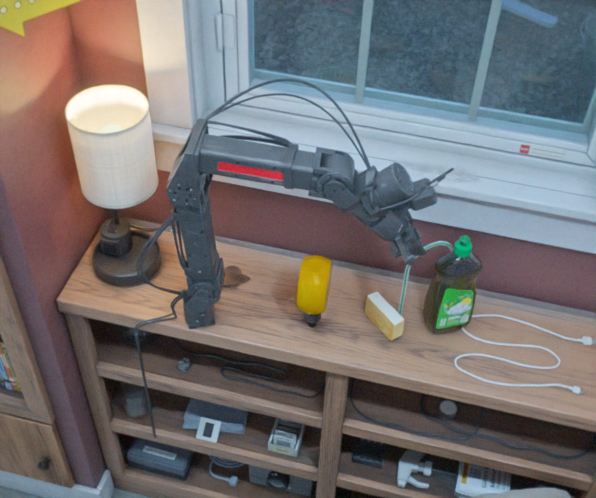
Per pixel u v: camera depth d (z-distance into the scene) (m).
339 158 1.349
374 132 1.592
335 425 1.776
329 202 1.675
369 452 1.969
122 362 1.864
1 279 1.570
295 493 2.178
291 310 1.681
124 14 1.481
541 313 1.695
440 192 1.527
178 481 2.193
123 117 1.585
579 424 1.538
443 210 1.590
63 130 1.579
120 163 1.486
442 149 1.580
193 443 1.988
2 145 1.377
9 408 1.926
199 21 1.500
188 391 1.830
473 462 1.744
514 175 1.539
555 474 1.700
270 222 1.758
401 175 1.353
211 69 1.585
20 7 1.282
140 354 1.710
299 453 1.977
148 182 1.561
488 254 1.666
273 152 1.344
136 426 2.016
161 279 1.730
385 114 1.566
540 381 1.575
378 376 1.590
